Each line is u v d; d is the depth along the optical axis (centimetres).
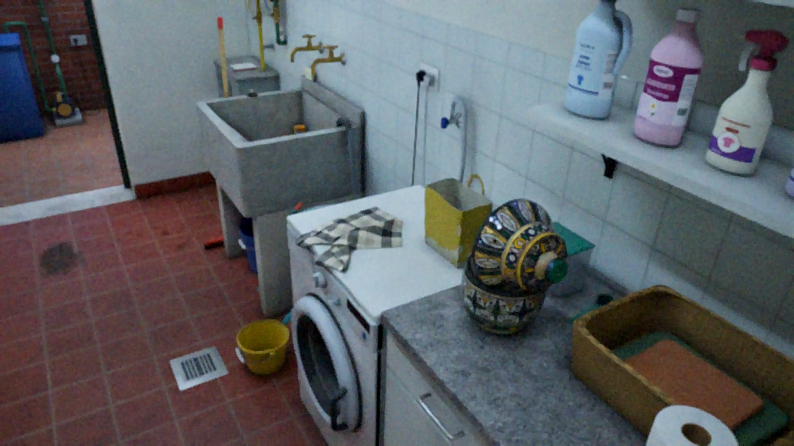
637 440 110.3
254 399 232.9
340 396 166.1
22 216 355.1
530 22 159.5
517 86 168.8
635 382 108.3
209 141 272.4
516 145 175.1
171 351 255.6
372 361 155.4
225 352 256.1
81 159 431.3
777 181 103.4
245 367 248.4
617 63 122.6
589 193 154.6
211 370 246.1
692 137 121.7
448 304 145.4
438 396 130.1
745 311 124.4
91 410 225.6
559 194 164.3
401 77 222.7
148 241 334.3
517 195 180.0
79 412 224.6
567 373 125.4
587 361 118.7
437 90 203.2
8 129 453.1
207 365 248.5
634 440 110.3
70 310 278.2
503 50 170.4
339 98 269.2
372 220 189.3
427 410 128.6
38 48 485.0
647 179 138.0
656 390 104.0
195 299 288.4
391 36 222.1
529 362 128.0
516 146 175.2
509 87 171.9
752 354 117.9
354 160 255.8
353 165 255.9
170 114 367.7
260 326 253.3
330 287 168.7
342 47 259.9
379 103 242.4
